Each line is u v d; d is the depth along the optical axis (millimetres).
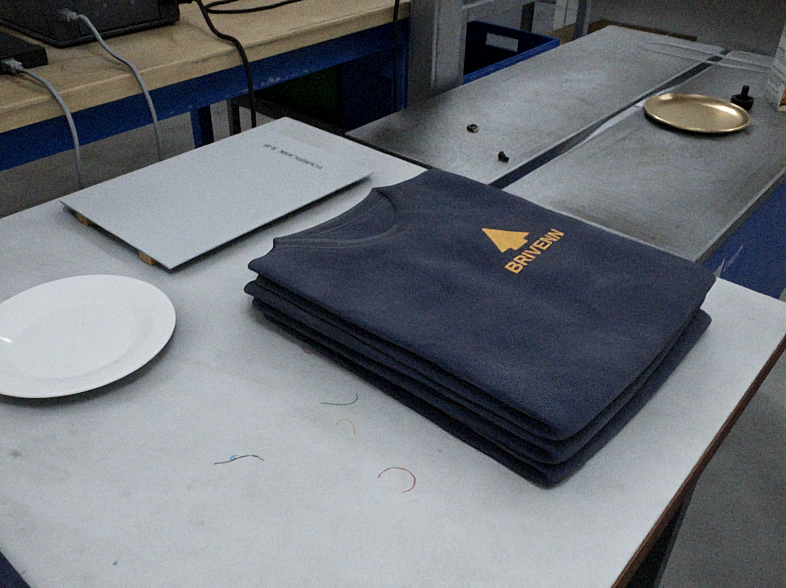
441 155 1082
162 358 625
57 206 846
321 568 459
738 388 606
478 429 531
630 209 951
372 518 492
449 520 491
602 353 558
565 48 1549
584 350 561
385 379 588
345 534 481
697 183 1019
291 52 1171
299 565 461
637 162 1074
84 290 683
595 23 3449
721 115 1235
